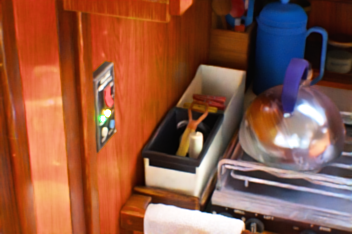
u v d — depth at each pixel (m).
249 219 1.177
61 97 0.840
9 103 0.718
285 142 1.198
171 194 1.189
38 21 0.750
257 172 1.285
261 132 1.220
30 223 0.812
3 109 0.718
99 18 0.941
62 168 0.877
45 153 0.821
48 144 0.825
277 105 1.221
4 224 0.799
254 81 1.644
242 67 1.614
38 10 0.746
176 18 1.310
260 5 1.648
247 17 1.629
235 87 1.513
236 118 1.475
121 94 1.078
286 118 1.202
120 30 1.027
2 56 0.690
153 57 1.208
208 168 1.277
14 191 0.770
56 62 0.810
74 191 0.934
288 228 1.171
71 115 0.883
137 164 1.219
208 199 1.226
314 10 1.889
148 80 1.202
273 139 1.206
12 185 0.766
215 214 1.206
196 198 1.179
